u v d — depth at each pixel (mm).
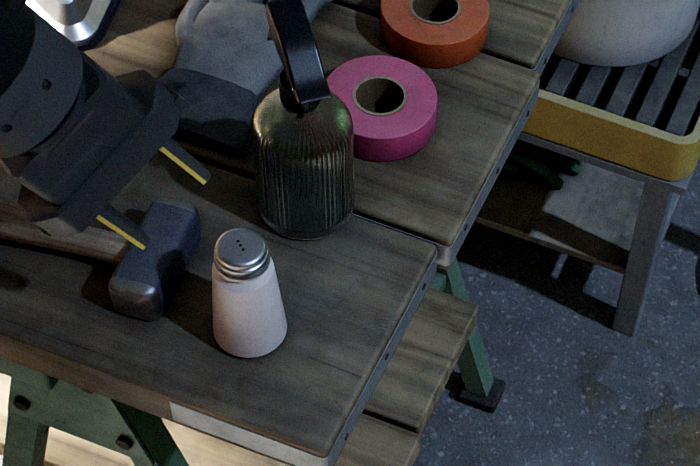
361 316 1176
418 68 1297
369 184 1255
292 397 1126
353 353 1155
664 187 1898
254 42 1295
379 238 1223
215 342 1147
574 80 1967
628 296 2135
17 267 1166
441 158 1281
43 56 857
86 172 928
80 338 1135
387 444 1701
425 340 1790
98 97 904
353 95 1269
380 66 1293
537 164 2161
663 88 1883
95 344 1133
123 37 1320
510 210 2139
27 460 1453
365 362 1152
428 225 1237
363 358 1154
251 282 1077
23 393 1326
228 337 1120
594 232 2134
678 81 1916
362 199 1245
